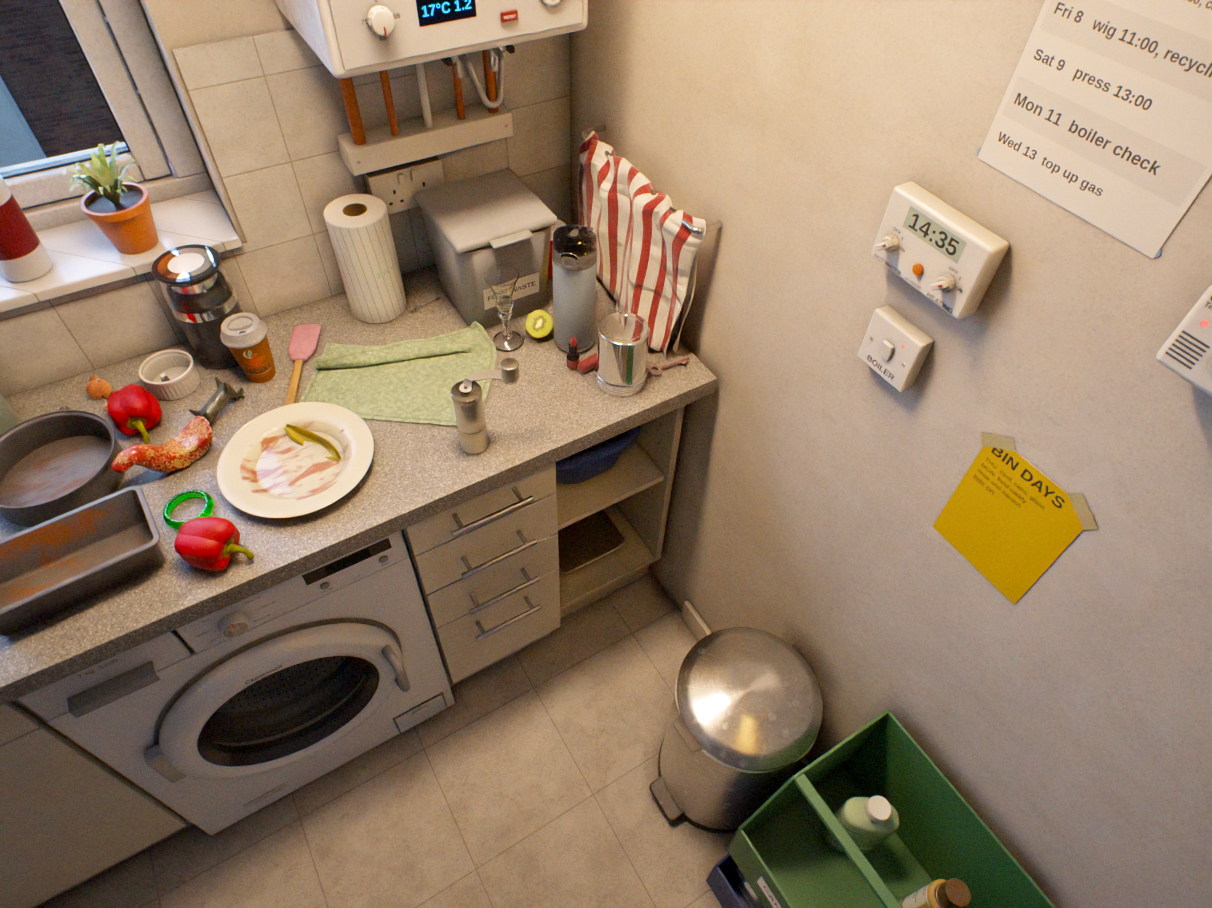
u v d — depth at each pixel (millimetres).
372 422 1336
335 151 1364
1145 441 781
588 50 1423
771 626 1674
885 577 1249
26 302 1246
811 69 975
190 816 1582
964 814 1257
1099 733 981
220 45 1160
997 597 1046
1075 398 830
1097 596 904
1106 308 763
